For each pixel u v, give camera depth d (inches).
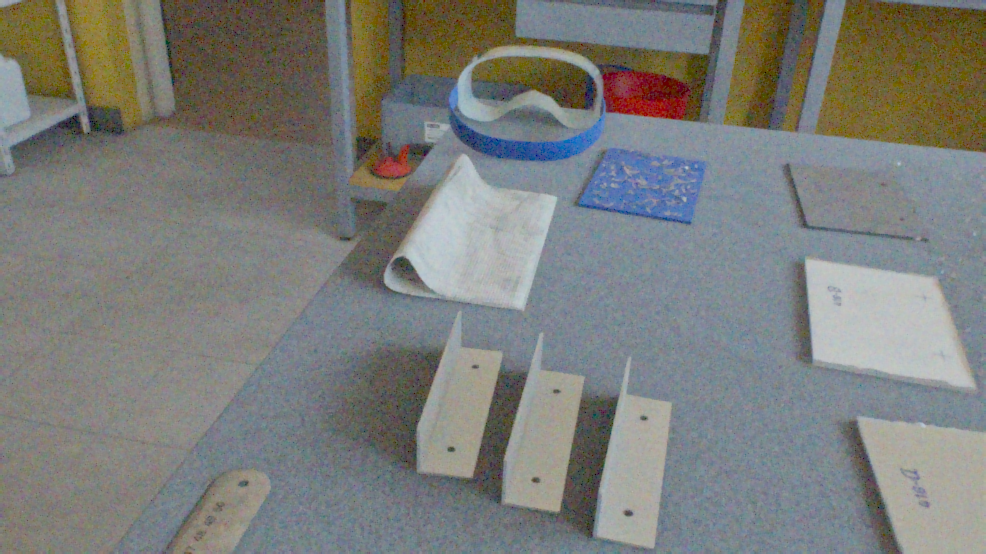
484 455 18.75
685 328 23.56
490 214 29.03
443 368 19.75
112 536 60.22
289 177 115.73
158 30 128.71
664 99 97.15
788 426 20.03
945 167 34.90
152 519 16.77
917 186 33.04
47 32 121.93
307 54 167.95
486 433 19.39
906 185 33.08
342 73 90.36
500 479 18.12
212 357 79.26
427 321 23.35
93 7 118.51
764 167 34.13
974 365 22.54
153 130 128.98
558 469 18.34
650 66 106.16
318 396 20.32
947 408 20.88
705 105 103.48
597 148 35.23
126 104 126.61
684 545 16.72
